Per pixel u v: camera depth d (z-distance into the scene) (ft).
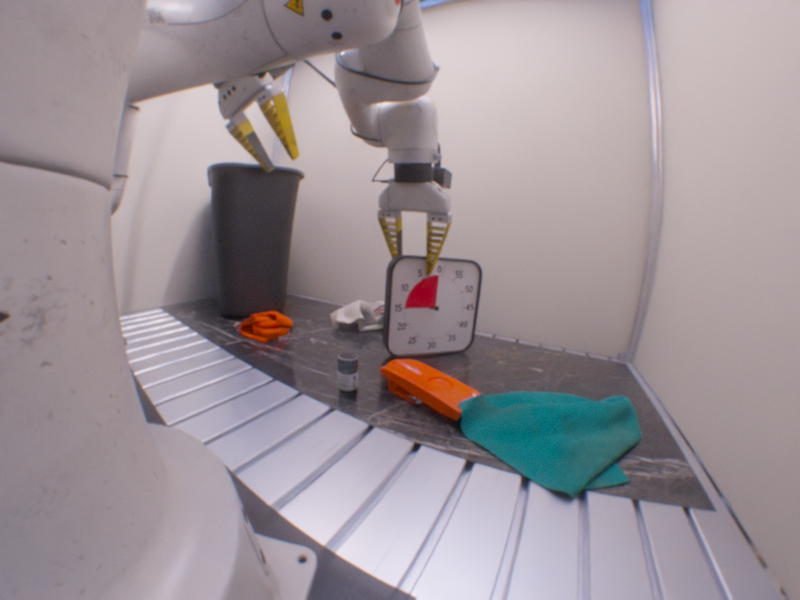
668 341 1.223
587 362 1.732
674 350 1.134
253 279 2.039
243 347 1.550
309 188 2.894
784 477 0.320
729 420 0.595
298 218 3.041
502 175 1.995
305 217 2.987
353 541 0.523
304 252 3.079
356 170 2.579
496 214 2.082
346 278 2.857
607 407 0.952
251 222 1.895
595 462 0.728
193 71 0.408
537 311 2.073
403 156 1.181
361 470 0.770
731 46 0.502
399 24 0.607
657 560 0.389
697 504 0.507
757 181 0.535
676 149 1.147
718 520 0.431
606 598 0.340
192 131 2.029
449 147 2.134
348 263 2.812
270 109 0.965
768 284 0.508
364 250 2.697
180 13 0.301
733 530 0.385
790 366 0.390
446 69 1.973
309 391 1.185
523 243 2.031
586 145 1.648
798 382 0.355
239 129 1.155
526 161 1.887
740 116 0.561
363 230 2.662
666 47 1.002
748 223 0.604
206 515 0.201
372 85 0.853
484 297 2.252
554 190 1.841
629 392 1.287
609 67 1.387
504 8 1.588
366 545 0.517
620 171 1.575
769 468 0.373
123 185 1.071
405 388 1.169
